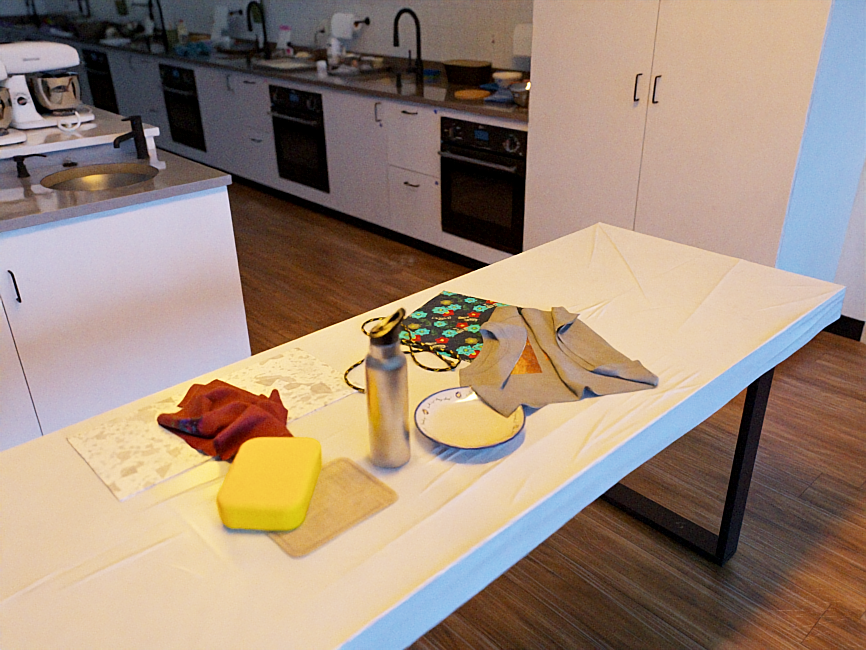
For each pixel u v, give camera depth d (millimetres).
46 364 2460
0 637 973
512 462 1279
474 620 1925
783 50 2508
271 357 1641
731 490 1966
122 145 2977
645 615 1933
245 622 982
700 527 2181
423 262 4230
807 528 2220
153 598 1023
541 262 2133
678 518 2217
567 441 1336
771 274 2022
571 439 1341
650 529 2221
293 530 1134
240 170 5612
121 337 2607
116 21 7397
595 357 1608
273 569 1066
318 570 1063
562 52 3146
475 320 1792
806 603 1966
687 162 2882
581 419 1396
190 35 6813
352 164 4535
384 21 4875
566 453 1303
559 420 1394
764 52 2553
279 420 1385
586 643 1857
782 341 1731
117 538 1131
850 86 2689
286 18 5668
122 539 1129
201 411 1399
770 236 2734
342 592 1024
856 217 3129
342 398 1480
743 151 2709
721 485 2401
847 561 2100
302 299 3788
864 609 1949
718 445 2597
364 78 4629
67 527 1156
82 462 1306
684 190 2928
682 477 2440
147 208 2526
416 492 1214
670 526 2186
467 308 1855
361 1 4980
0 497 1226
